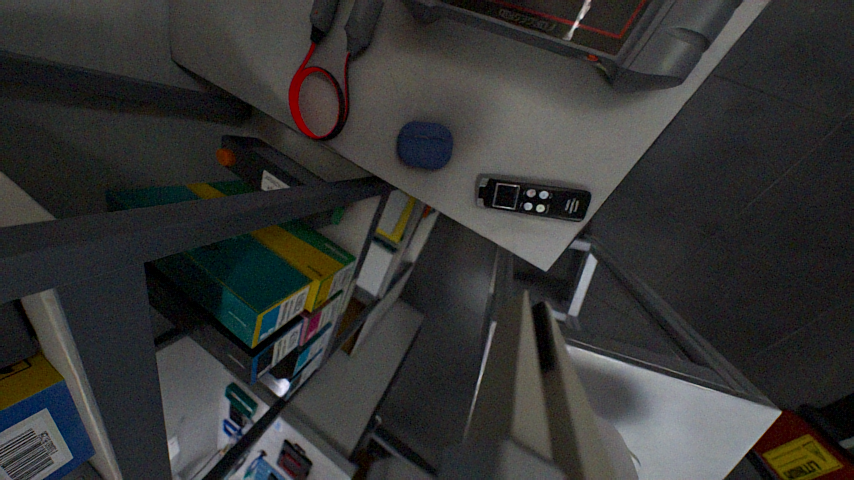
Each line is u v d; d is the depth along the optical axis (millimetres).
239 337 323
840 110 690
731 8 131
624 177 196
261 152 405
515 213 235
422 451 1845
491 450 55
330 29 248
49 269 107
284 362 499
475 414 78
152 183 400
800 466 837
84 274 118
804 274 814
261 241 392
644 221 930
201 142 432
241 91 314
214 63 317
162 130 377
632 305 1030
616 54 151
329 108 275
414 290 1426
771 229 811
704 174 831
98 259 120
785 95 718
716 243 872
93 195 347
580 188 209
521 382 71
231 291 301
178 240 149
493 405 73
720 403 326
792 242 802
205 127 425
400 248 824
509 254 710
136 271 138
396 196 695
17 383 143
